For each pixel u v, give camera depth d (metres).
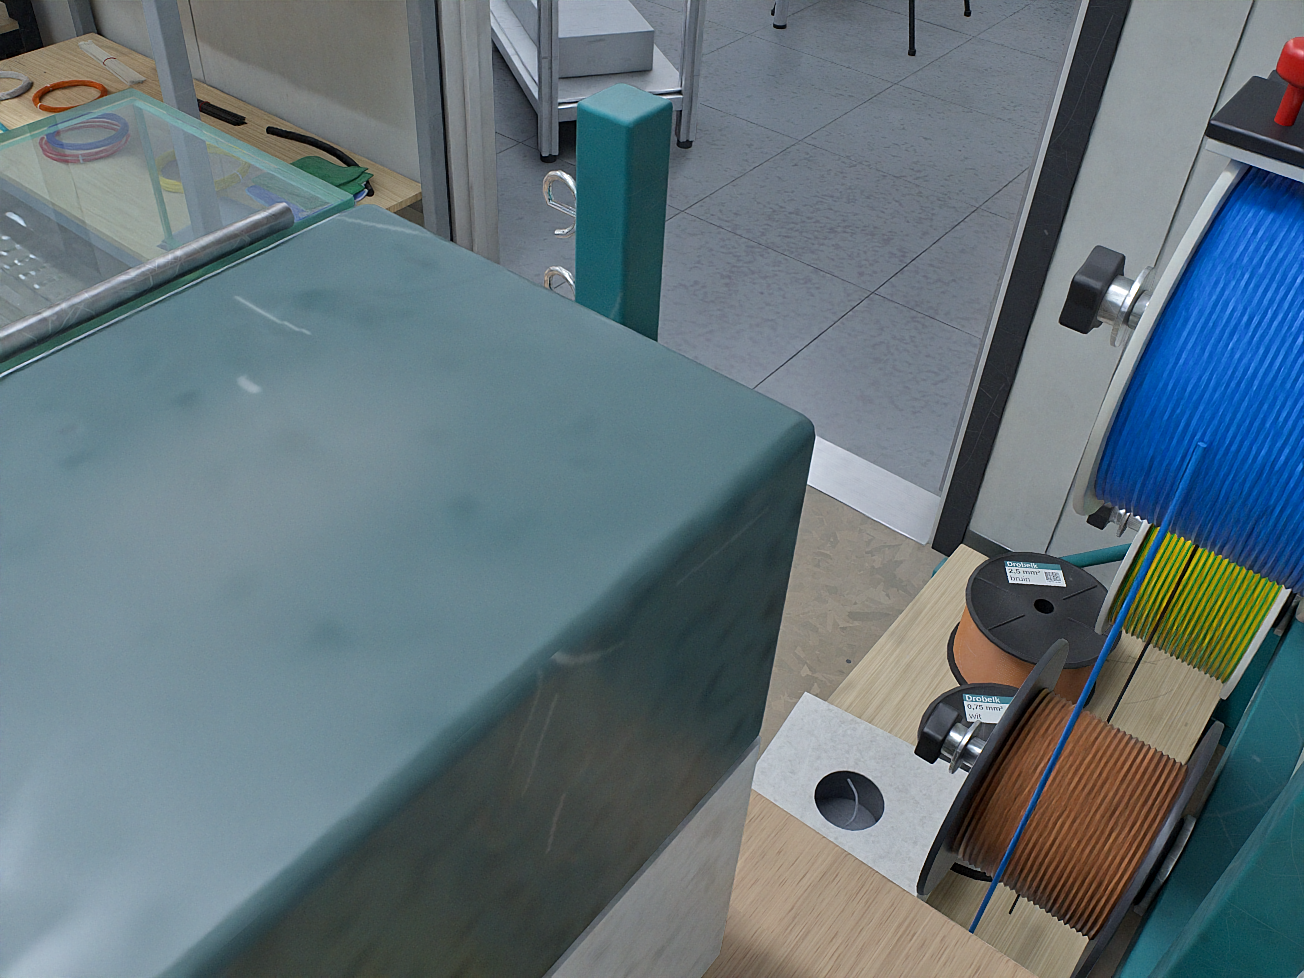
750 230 2.645
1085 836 0.720
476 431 0.287
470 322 0.322
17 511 0.259
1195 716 1.533
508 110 3.042
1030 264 1.544
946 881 1.339
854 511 1.970
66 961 0.185
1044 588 1.535
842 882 0.524
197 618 0.239
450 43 2.037
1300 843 0.438
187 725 0.219
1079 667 1.439
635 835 0.327
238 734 0.219
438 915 0.247
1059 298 1.552
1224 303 0.478
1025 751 0.746
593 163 0.494
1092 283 0.564
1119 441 0.516
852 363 2.285
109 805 0.206
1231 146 0.479
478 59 2.109
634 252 0.515
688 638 0.291
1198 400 0.487
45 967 0.184
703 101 3.144
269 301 0.324
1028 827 0.735
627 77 2.871
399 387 0.299
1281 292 0.470
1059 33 3.671
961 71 3.395
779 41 3.489
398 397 0.296
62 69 2.529
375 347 0.311
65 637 0.233
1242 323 0.475
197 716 0.221
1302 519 0.482
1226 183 0.483
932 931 0.509
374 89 2.206
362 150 2.325
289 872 0.199
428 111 2.072
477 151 2.199
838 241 2.630
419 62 2.017
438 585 0.249
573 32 2.804
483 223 2.306
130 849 0.200
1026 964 1.268
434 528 0.262
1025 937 1.292
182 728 0.219
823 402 2.188
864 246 2.620
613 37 2.820
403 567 0.252
